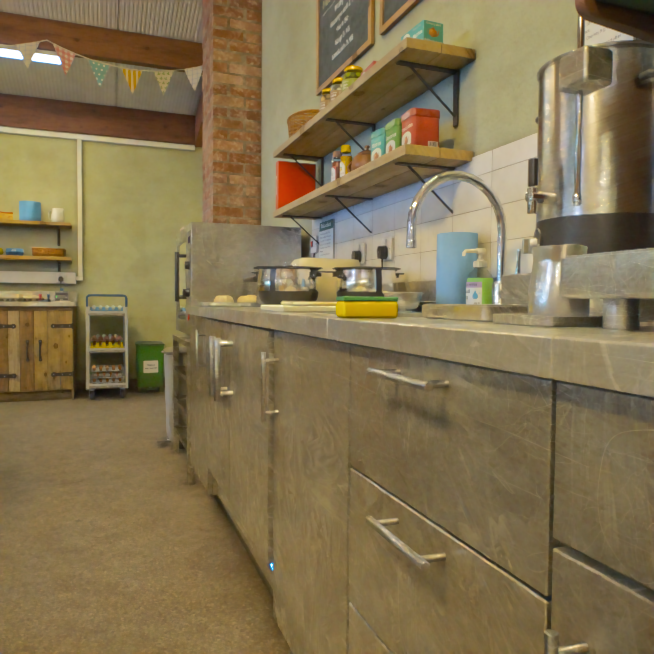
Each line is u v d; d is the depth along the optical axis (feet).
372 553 3.131
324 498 3.809
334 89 7.906
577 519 1.772
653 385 1.448
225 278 10.000
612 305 2.234
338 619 3.594
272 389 4.967
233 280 10.049
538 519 1.931
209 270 9.901
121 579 6.503
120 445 12.458
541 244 3.575
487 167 5.607
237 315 5.928
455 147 6.172
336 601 3.623
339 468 3.562
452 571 2.411
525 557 1.992
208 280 9.902
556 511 1.854
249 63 13.517
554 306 2.521
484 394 2.201
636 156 3.243
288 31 11.649
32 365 17.589
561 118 3.419
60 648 5.212
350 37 8.661
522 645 2.010
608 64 2.412
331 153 9.509
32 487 9.643
